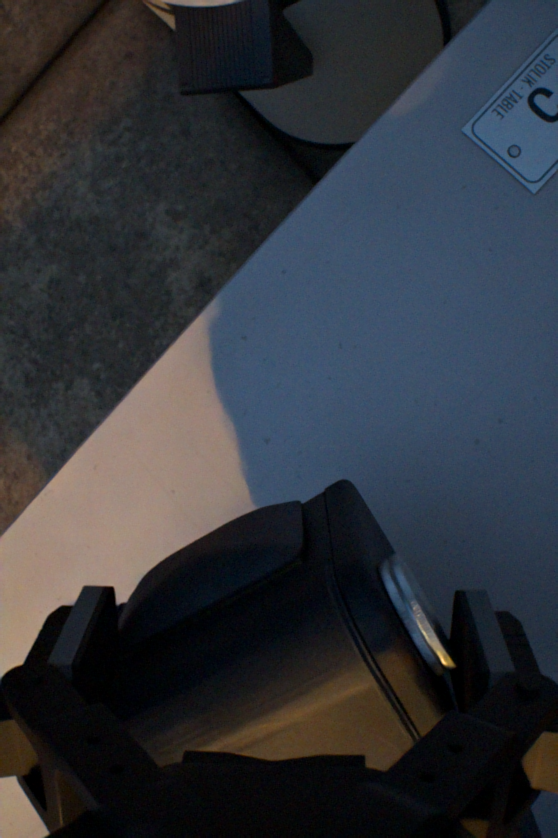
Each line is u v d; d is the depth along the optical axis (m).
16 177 1.251
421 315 0.315
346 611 0.182
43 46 1.230
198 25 0.687
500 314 0.304
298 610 0.189
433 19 0.915
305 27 0.730
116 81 1.184
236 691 0.187
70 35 1.212
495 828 0.146
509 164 0.299
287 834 0.130
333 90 0.876
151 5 0.732
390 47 0.839
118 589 0.366
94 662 0.192
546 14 0.291
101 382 1.202
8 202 1.257
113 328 1.193
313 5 0.697
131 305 1.182
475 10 0.988
